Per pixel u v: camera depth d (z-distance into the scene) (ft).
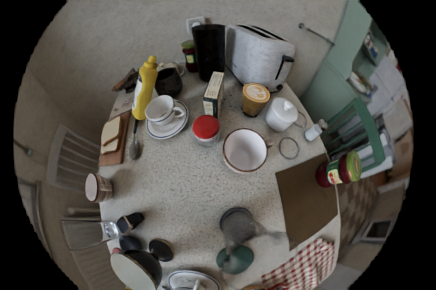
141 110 0.926
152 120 0.821
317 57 1.494
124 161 0.907
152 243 0.573
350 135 2.631
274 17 0.903
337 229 0.444
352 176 0.334
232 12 0.898
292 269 0.382
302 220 0.602
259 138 0.694
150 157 0.918
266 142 0.681
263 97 0.816
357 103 0.807
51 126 0.666
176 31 1.063
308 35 1.051
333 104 1.725
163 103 0.992
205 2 0.729
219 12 0.893
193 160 0.895
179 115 0.945
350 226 1.423
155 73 0.821
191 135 0.987
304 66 1.815
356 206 1.759
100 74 1.117
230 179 0.820
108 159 0.878
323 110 2.127
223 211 0.723
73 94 1.013
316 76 1.984
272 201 0.723
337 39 0.752
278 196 0.734
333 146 3.245
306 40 1.172
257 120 1.022
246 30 0.736
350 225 1.451
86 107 1.479
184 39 1.213
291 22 0.912
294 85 2.442
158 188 0.805
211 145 0.913
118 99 1.321
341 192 2.366
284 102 0.789
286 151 0.882
